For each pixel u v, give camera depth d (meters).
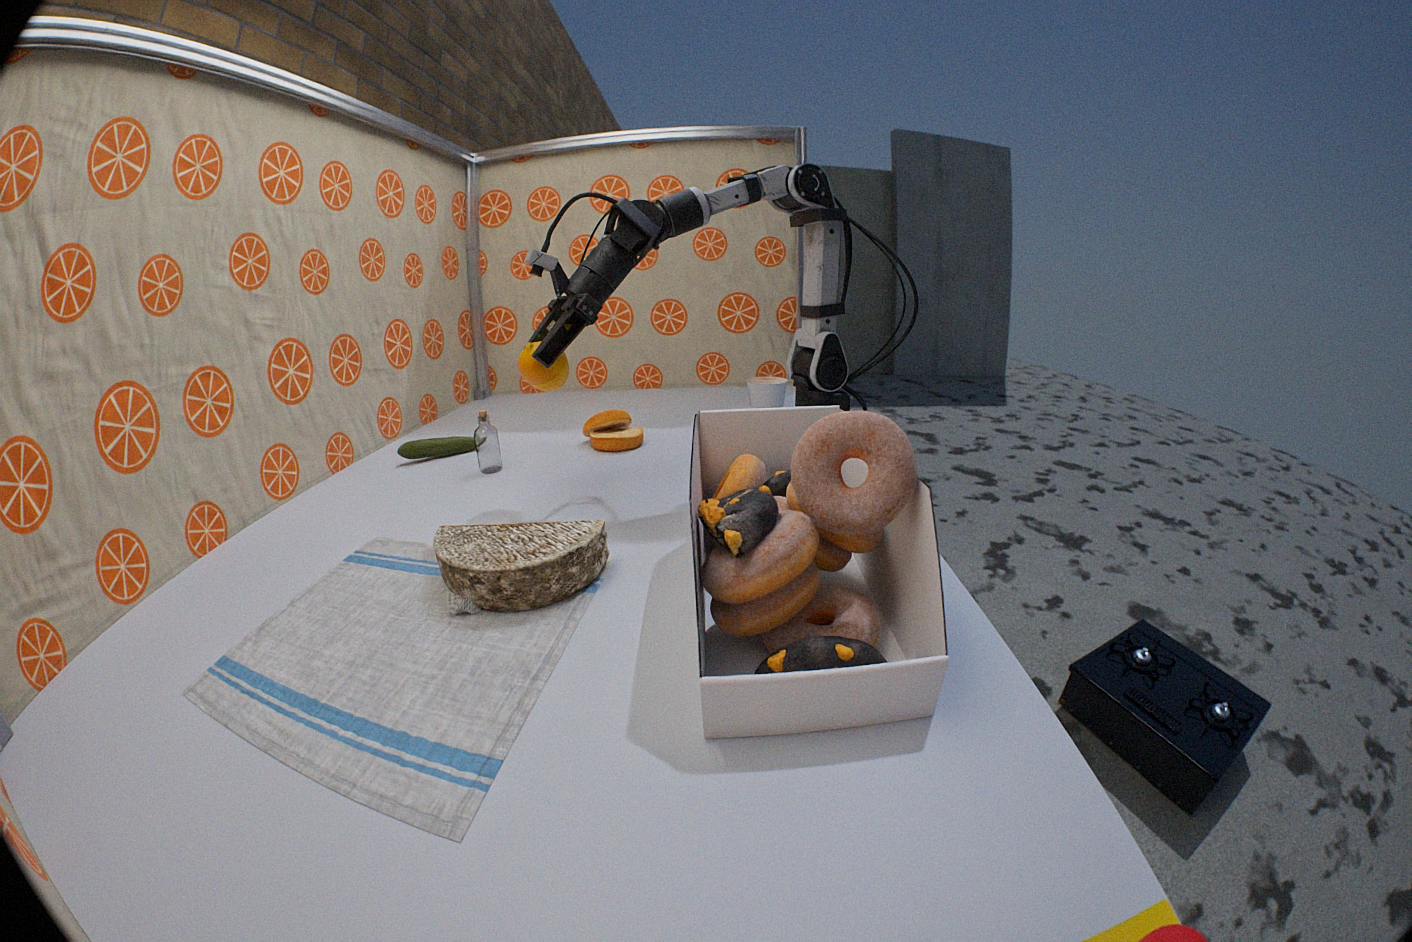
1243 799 0.675
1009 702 0.293
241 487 0.522
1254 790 0.679
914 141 6.009
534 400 1.304
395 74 0.953
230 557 0.441
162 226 0.316
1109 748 1.037
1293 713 0.839
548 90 2.264
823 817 0.227
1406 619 0.817
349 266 0.763
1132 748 0.949
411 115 1.091
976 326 6.878
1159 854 0.662
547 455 0.841
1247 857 0.506
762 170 0.686
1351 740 0.577
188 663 0.254
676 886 0.187
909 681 0.280
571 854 0.200
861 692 0.280
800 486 0.352
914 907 0.166
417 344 1.039
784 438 0.542
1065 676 1.362
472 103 1.454
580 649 0.368
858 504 0.335
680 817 0.229
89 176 0.161
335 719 0.257
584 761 0.264
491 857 0.190
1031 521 2.482
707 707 0.276
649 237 0.602
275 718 0.239
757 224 1.276
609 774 0.256
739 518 0.314
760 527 0.319
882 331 7.045
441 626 0.380
